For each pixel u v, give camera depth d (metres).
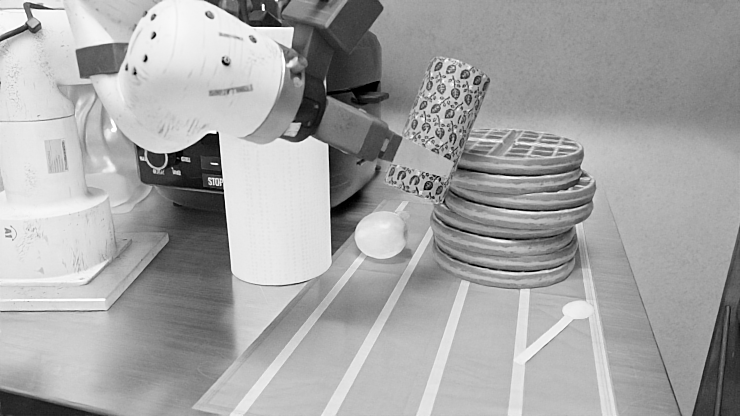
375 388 0.453
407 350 0.506
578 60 1.033
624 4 0.986
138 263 0.654
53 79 0.583
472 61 1.088
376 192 0.978
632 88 1.021
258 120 0.387
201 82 0.346
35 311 0.572
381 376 0.469
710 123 1.001
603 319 0.562
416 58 1.118
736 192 1.021
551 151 0.622
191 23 0.343
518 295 0.609
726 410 0.639
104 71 0.384
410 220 0.838
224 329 0.541
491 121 1.111
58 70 0.584
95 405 0.433
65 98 0.601
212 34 0.349
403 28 1.108
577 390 0.452
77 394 0.445
